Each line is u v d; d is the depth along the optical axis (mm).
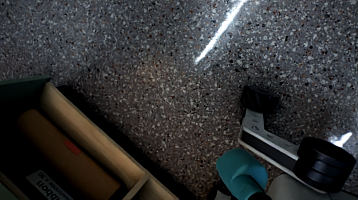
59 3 841
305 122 675
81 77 874
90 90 873
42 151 721
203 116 763
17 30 926
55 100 794
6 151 862
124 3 767
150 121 825
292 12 629
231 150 140
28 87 733
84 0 808
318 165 362
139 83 808
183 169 823
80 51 853
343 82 624
